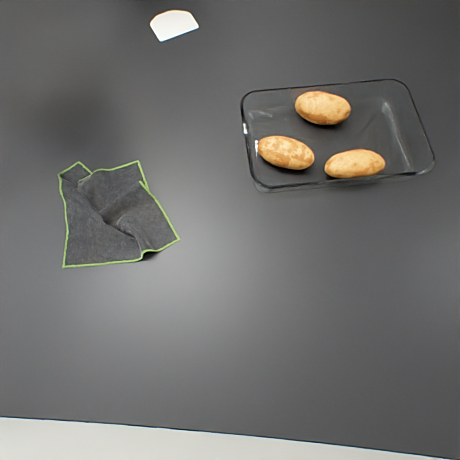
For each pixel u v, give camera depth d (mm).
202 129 620
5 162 588
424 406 456
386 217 559
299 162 536
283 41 705
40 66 670
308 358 476
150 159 594
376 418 450
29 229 543
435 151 608
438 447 440
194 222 551
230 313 498
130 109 635
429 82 667
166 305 501
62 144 604
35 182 575
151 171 585
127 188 569
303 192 574
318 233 546
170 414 448
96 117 627
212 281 515
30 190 569
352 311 501
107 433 413
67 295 505
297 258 530
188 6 739
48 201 562
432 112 640
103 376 465
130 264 524
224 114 633
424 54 694
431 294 512
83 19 719
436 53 695
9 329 486
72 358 473
